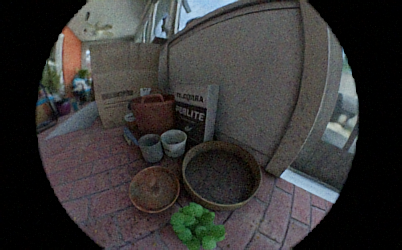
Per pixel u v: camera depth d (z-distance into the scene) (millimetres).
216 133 563
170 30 686
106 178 233
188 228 95
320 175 171
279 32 180
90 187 165
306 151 247
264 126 341
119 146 432
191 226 99
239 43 319
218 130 554
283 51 203
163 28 653
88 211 89
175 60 733
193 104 429
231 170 364
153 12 1014
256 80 323
